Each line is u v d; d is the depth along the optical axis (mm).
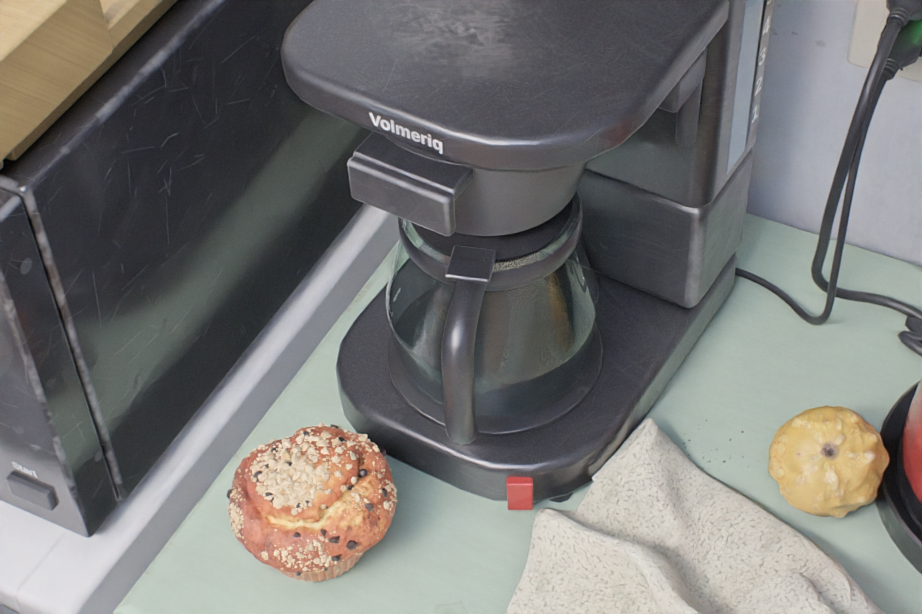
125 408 943
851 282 1075
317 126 1048
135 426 960
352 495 883
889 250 1114
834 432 897
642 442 941
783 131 1087
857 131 929
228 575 933
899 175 1067
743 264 1090
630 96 774
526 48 801
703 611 886
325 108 800
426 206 785
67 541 978
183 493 1020
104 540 977
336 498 877
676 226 960
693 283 987
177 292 954
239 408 1053
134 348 931
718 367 1028
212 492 974
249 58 944
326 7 830
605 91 777
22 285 817
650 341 989
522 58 796
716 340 1043
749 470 971
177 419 1003
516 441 939
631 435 967
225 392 1054
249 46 939
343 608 915
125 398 939
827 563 894
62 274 843
